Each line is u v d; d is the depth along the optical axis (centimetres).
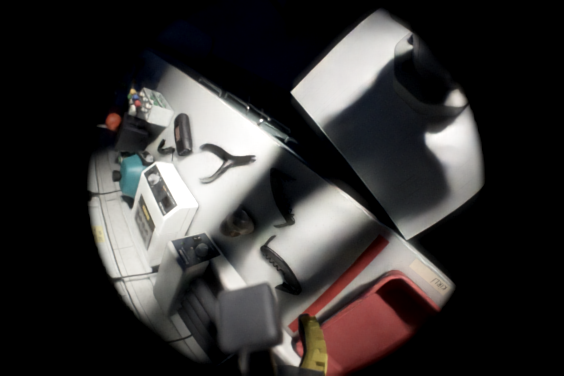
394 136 30.4
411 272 22.2
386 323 23.2
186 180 48.9
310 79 38.7
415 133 28.6
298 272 31.0
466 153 24.4
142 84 72.6
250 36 157.1
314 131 124.4
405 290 22.3
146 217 43.7
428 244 64.1
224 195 40.7
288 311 32.0
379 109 31.6
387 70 30.6
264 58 147.8
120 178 51.9
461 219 52.2
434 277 20.6
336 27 115.2
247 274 37.1
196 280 33.2
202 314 31.8
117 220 61.2
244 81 159.2
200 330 32.1
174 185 43.9
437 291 20.2
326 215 28.6
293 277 30.4
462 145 24.8
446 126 26.0
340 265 27.3
